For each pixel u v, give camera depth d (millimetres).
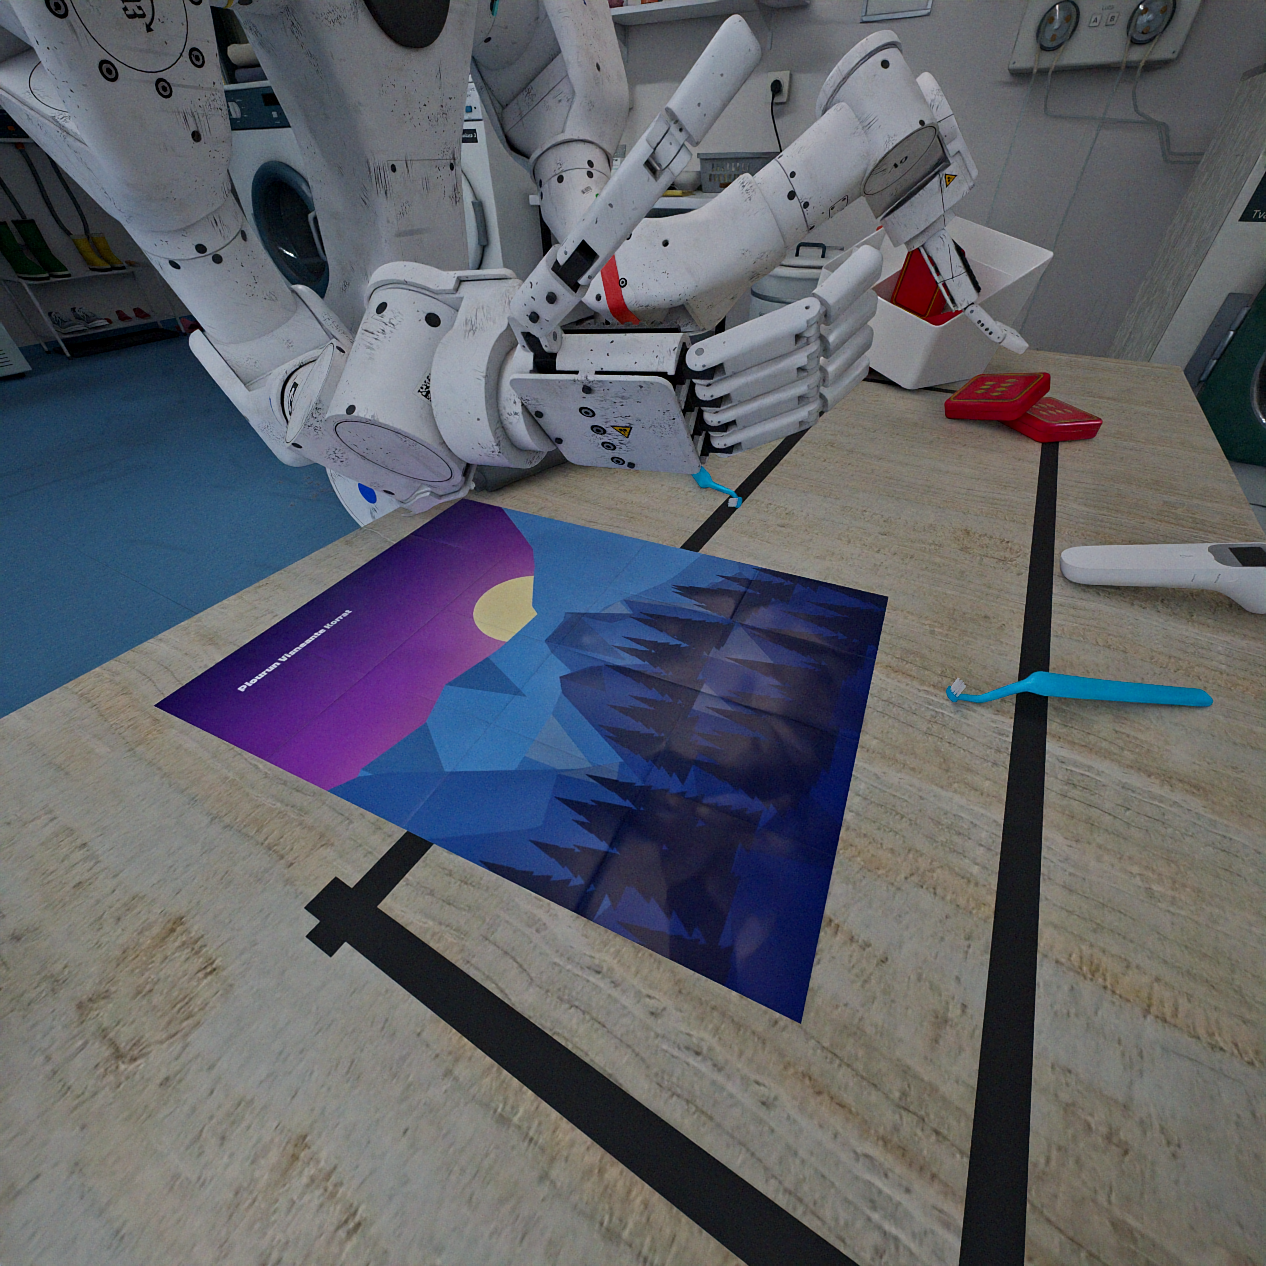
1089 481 604
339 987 242
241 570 1826
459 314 293
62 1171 199
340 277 583
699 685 377
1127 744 336
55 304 3930
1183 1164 197
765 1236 185
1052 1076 216
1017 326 2130
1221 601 442
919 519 545
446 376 280
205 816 306
